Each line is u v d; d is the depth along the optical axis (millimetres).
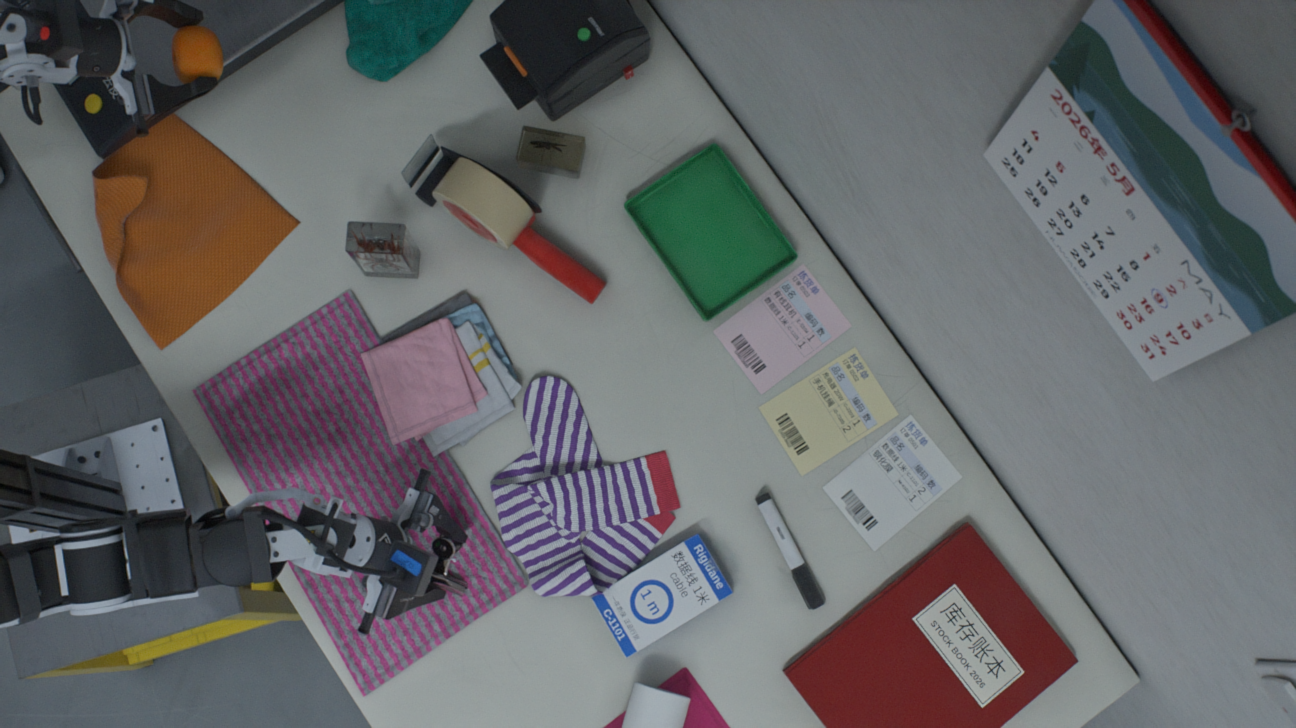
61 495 1655
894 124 1222
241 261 1605
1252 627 1171
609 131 1635
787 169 1594
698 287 1601
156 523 1308
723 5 1441
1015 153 1008
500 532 1555
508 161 1628
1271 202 755
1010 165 1028
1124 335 1027
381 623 1534
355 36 1632
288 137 1633
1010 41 942
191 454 1899
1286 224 754
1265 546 1054
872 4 1108
